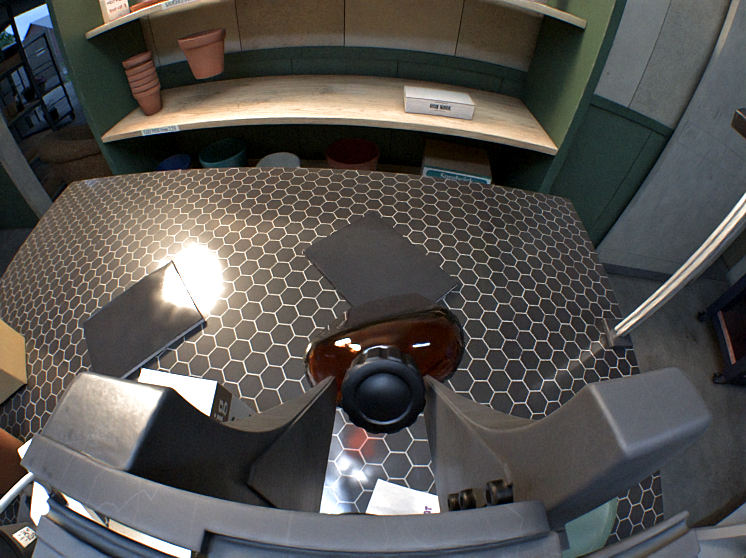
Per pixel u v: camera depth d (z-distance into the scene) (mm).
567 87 667
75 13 433
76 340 415
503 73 936
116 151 860
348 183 687
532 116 890
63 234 574
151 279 494
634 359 449
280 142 1275
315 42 909
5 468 196
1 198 1442
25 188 1409
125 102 831
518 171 1040
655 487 306
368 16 825
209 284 507
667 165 1013
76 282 490
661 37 618
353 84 931
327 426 115
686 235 1322
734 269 1699
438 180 713
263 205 633
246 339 452
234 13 793
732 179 919
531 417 396
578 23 518
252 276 522
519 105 942
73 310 450
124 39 696
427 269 536
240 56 935
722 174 925
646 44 670
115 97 771
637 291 1638
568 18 515
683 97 772
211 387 242
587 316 503
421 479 347
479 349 460
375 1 778
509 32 807
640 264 1594
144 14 527
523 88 951
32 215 1643
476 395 417
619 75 817
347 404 107
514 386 425
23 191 1400
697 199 1102
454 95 794
